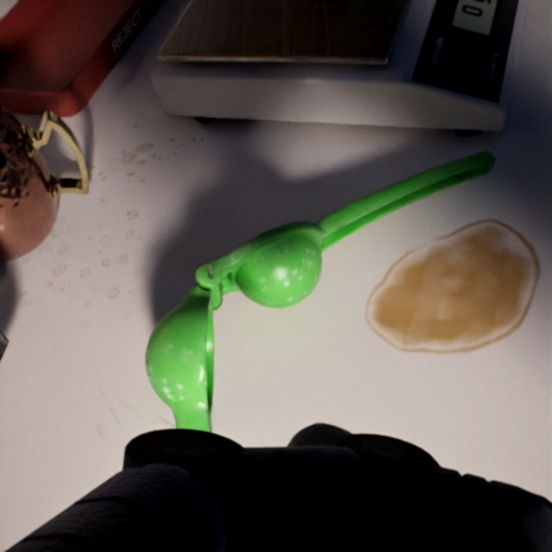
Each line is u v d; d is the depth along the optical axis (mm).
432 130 457
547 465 310
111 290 432
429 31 445
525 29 500
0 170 405
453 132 452
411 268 391
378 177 441
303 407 353
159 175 489
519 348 347
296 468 124
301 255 355
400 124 444
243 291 368
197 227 449
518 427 323
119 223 468
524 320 356
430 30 445
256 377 370
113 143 523
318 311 388
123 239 457
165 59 472
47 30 645
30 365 409
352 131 473
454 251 393
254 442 347
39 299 440
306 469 124
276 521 118
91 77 555
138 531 93
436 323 366
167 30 606
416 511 126
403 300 379
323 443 180
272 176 463
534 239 386
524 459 313
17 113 577
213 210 456
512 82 428
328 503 122
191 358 317
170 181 483
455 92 416
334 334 376
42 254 465
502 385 337
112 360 398
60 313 429
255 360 377
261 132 494
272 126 495
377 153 455
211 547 105
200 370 317
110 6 647
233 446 127
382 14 444
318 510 121
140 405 375
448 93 415
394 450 137
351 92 435
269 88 454
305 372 366
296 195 448
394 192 394
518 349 347
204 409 323
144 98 551
